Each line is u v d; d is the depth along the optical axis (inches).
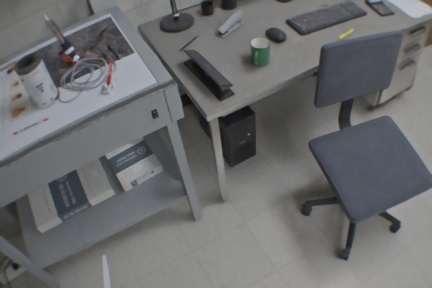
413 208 69.36
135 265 68.74
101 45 53.69
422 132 81.50
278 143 83.99
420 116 84.76
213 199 76.56
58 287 66.12
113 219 64.96
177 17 66.16
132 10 68.32
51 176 45.38
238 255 68.23
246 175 79.46
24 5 55.40
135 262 69.15
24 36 59.61
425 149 78.26
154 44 63.99
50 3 58.09
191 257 68.90
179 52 61.58
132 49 51.86
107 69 49.58
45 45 56.57
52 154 43.04
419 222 67.13
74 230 64.11
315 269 64.60
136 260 69.40
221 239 70.70
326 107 89.55
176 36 64.83
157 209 65.51
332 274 63.48
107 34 55.53
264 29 63.65
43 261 60.37
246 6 69.40
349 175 56.25
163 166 71.39
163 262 68.72
